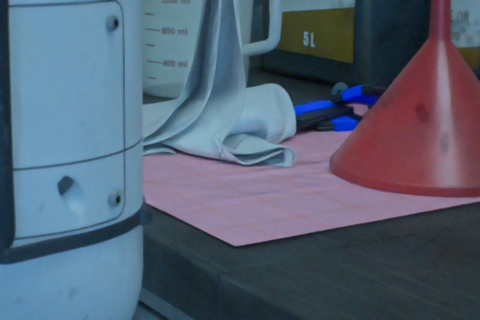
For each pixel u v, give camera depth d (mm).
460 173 807
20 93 358
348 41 1243
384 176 820
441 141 817
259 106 945
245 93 1012
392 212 764
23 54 355
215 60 923
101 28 374
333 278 635
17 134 360
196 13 1160
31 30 355
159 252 705
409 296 607
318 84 1297
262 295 609
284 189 821
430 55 847
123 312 409
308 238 710
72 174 374
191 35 1166
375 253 681
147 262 721
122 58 387
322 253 680
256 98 995
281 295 607
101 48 375
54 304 379
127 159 398
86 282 385
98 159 382
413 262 665
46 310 378
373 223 744
